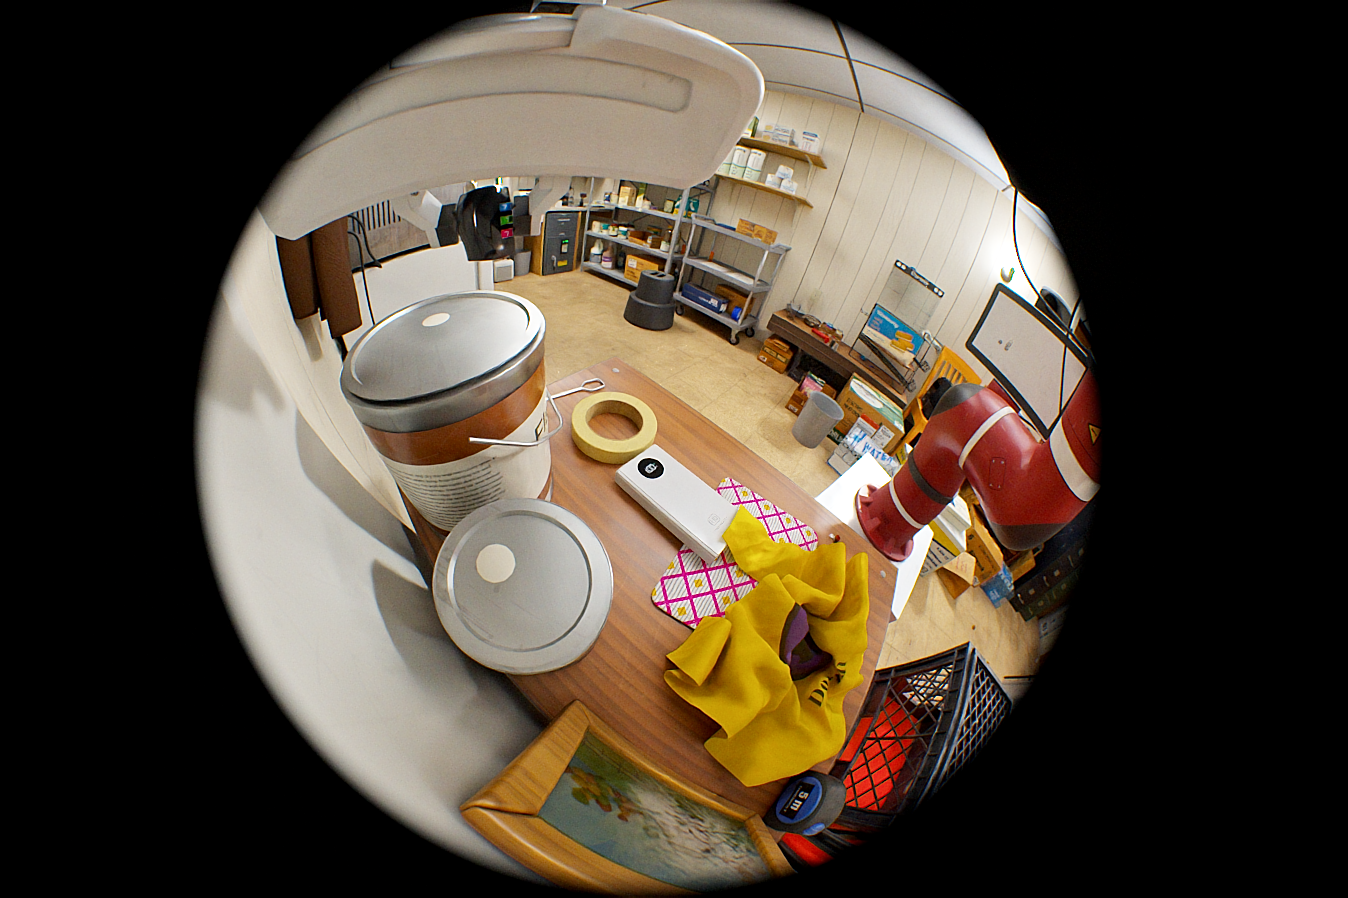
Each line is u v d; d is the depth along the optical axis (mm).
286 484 76
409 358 145
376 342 151
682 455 398
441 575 126
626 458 362
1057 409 120
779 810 94
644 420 395
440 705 93
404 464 150
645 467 342
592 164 81
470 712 112
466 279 684
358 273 408
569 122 58
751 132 1366
